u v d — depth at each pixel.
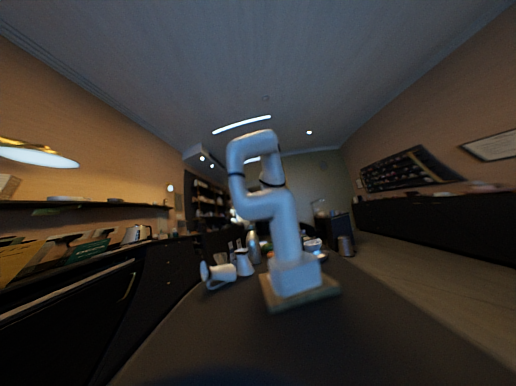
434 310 0.946
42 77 1.156
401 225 1.808
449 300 1.037
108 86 1.280
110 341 0.839
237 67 1.135
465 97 1.606
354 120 2.195
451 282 1.200
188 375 0.158
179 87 1.220
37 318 0.696
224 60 1.092
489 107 1.539
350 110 1.937
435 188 1.737
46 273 0.735
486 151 1.537
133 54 1.100
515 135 1.476
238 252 0.410
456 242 1.573
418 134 1.767
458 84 1.639
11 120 0.997
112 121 1.302
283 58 1.156
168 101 1.324
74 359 0.769
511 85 1.502
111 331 0.828
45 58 1.199
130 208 1.191
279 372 0.138
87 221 1.006
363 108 1.983
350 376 0.138
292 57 1.169
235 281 0.342
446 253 1.636
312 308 0.182
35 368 0.716
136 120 1.474
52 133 1.052
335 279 0.239
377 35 1.314
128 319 0.868
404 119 1.852
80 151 1.085
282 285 0.209
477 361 0.169
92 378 0.819
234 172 0.330
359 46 1.308
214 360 0.156
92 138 1.155
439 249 1.710
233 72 1.160
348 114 2.010
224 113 1.714
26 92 1.078
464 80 1.623
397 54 1.518
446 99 1.667
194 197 2.580
